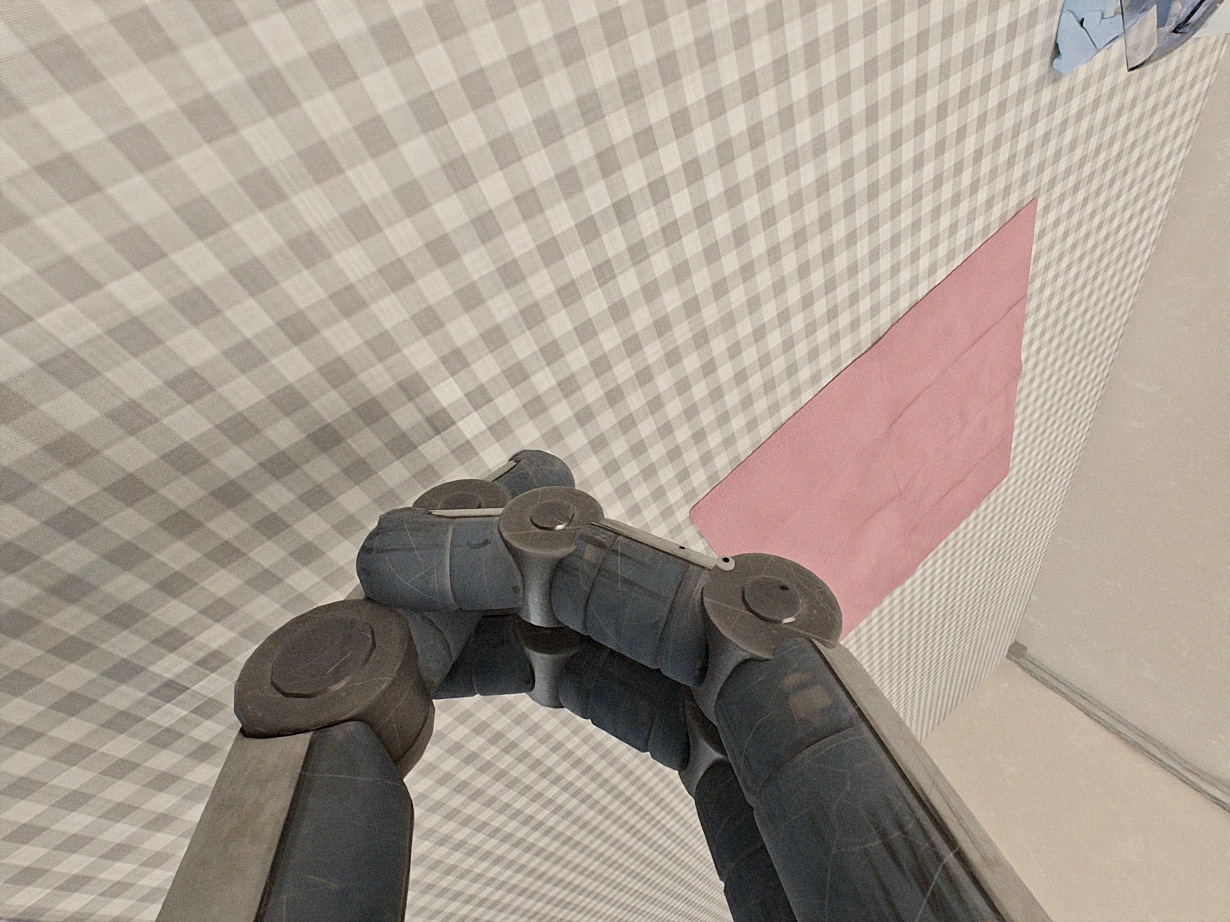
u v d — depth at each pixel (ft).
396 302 0.458
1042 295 1.098
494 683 0.275
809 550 1.063
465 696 0.282
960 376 1.064
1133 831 2.153
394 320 0.464
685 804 1.346
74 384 0.373
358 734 0.187
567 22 0.430
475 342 0.511
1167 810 2.164
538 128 0.455
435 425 0.528
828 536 1.077
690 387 0.689
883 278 0.796
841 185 0.667
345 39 0.365
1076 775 2.338
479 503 0.305
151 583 0.458
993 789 2.399
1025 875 2.166
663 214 0.554
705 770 0.238
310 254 0.410
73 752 0.488
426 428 0.525
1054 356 1.280
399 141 0.407
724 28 0.499
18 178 0.318
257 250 0.392
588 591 0.223
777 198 0.623
